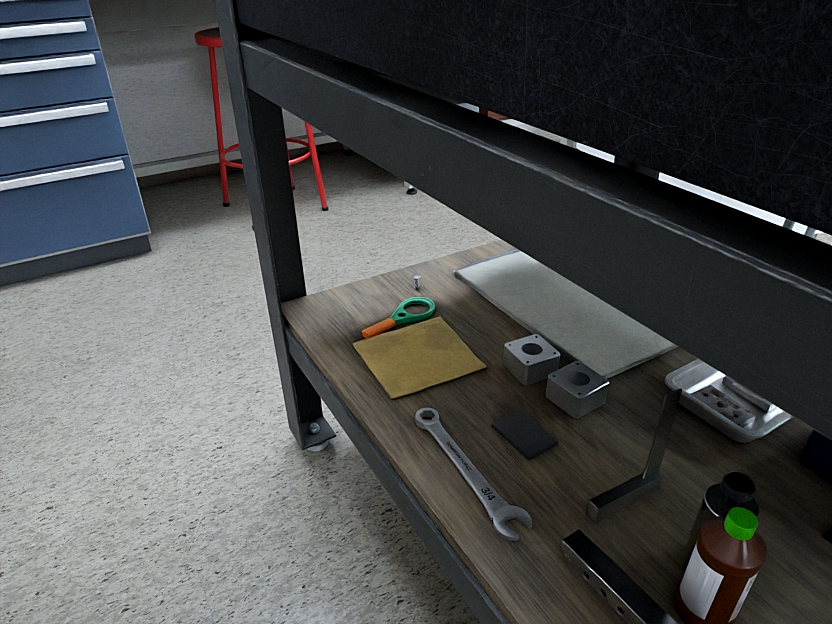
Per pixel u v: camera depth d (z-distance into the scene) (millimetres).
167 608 968
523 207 386
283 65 691
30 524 1108
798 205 238
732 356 282
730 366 285
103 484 1189
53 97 1673
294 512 1129
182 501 1152
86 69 1683
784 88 230
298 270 1105
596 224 334
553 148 399
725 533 529
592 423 831
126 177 1869
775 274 253
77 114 1693
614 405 861
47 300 1794
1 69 1556
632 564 645
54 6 1580
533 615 598
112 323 1683
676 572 636
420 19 430
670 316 308
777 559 646
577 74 318
